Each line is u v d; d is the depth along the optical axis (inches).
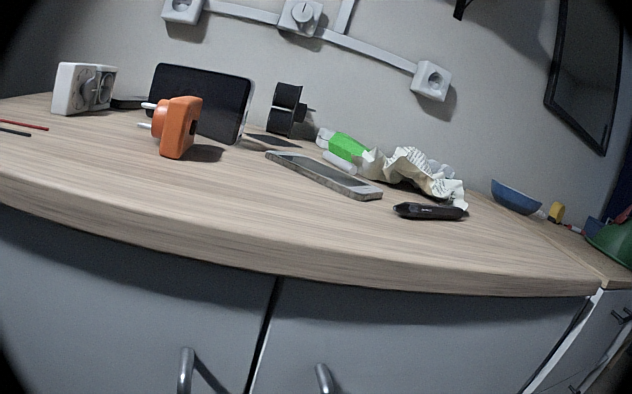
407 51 23.34
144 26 18.34
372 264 7.11
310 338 8.11
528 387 15.80
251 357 7.98
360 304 8.00
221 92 12.72
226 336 7.54
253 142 15.80
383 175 15.91
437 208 11.59
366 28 22.05
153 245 5.87
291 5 19.33
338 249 6.81
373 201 11.58
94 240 5.90
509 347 11.18
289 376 8.58
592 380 29.11
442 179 16.59
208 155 10.76
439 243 9.18
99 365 7.17
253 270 6.55
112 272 6.26
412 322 8.74
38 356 6.60
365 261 7.04
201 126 13.38
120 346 7.05
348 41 21.82
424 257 7.70
